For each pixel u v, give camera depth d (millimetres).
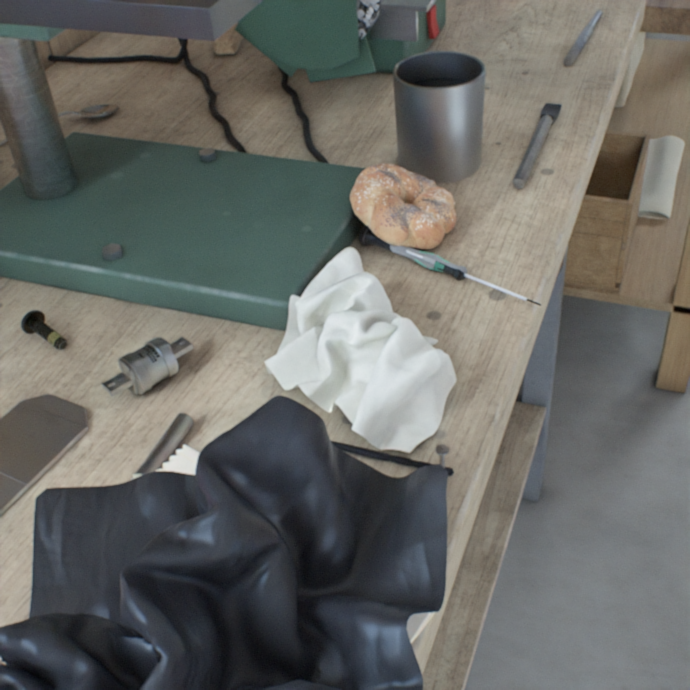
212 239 710
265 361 601
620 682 1380
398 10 891
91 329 677
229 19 554
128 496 509
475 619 1204
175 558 413
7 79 707
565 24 1068
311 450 459
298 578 464
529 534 1605
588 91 927
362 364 580
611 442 1759
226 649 438
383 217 695
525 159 805
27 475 561
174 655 375
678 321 1745
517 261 706
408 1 845
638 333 2003
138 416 601
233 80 1011
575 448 1754
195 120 940
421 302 674
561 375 1916
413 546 463
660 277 1793
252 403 603
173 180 787
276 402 459
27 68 709
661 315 2045
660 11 1358
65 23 574
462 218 759
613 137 1852
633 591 1501
